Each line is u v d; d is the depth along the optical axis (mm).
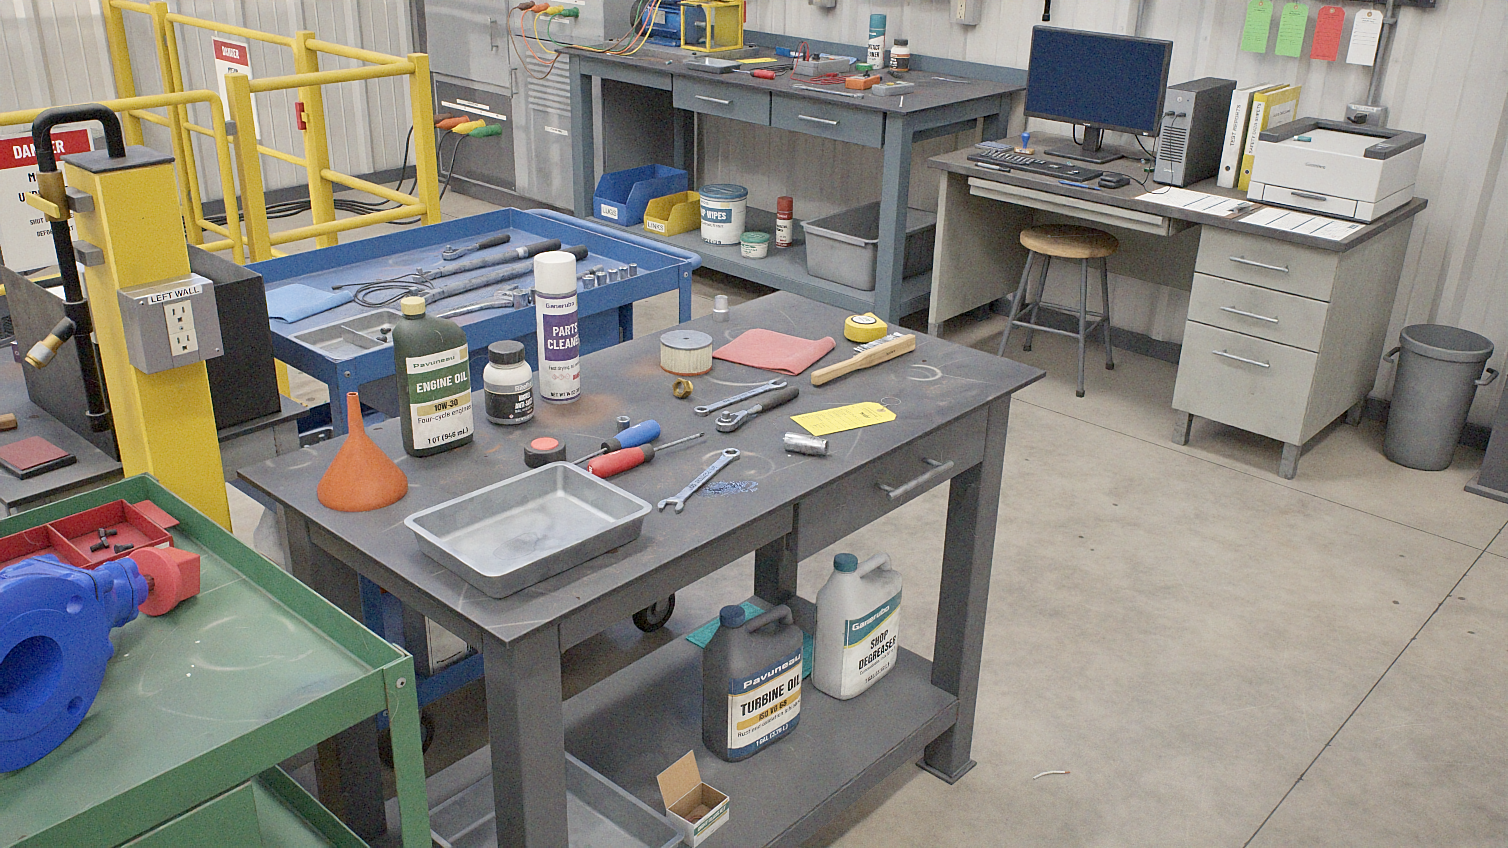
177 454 1778
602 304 2522
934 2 4971
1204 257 3790
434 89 6733
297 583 1491
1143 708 2796
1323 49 4006
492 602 1532
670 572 1706
